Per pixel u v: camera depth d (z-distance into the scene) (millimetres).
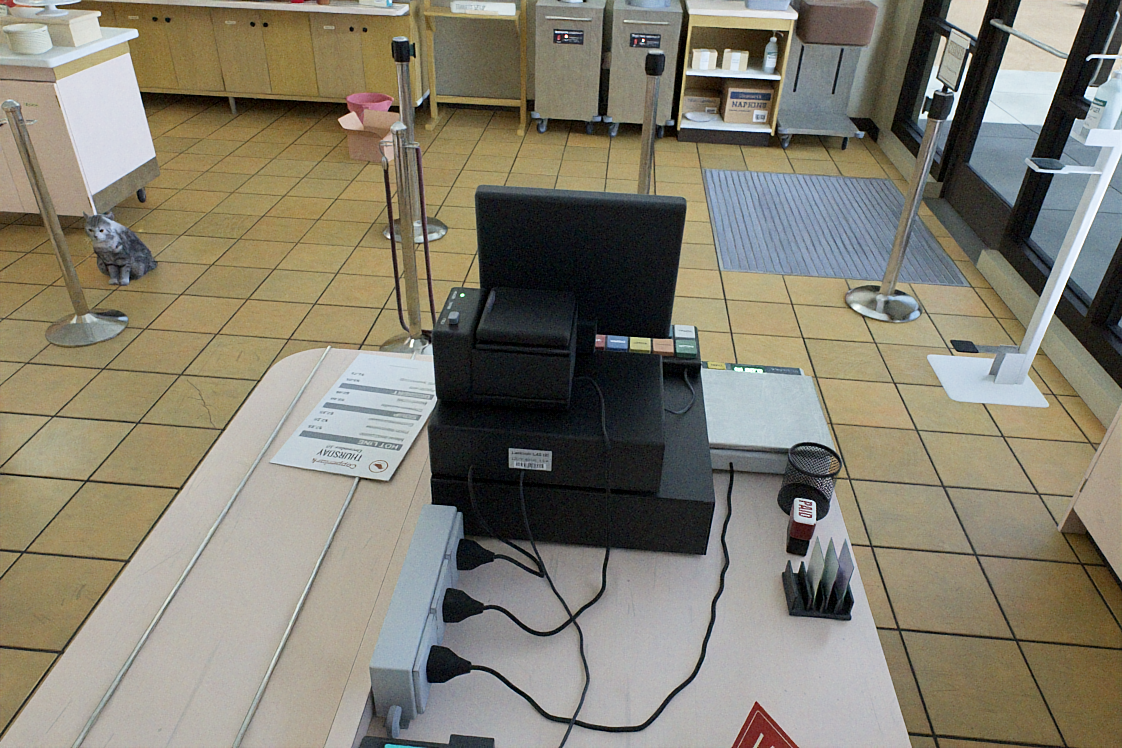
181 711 949
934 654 2083
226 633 1044
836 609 1088
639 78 5469
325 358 1607
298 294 3622
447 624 1068
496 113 6187
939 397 3087
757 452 1318
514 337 1063
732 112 5635
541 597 1111
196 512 1229
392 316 3481
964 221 4605
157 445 2695
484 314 1100
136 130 4191
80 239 4037
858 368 3245
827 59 5690
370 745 873
